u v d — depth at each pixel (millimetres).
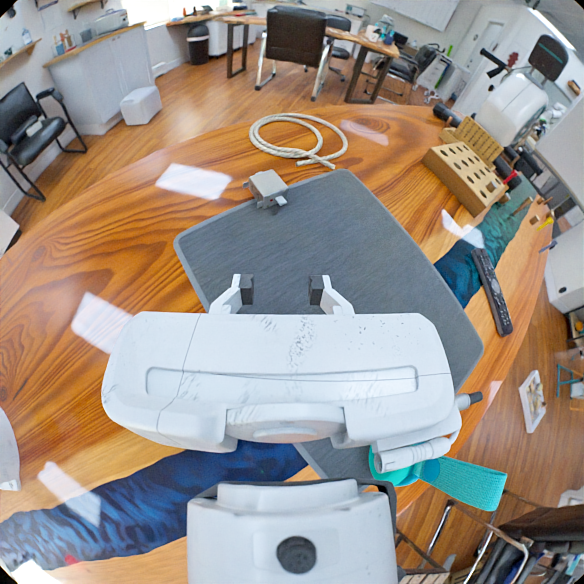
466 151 502
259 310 296
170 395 96
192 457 220
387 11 2163
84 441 191
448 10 1512
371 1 1921
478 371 318
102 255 286
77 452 181
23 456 139
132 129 1435
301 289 315
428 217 419
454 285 370
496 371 324
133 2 770
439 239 403
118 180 339
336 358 116
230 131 423
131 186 338
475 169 468
